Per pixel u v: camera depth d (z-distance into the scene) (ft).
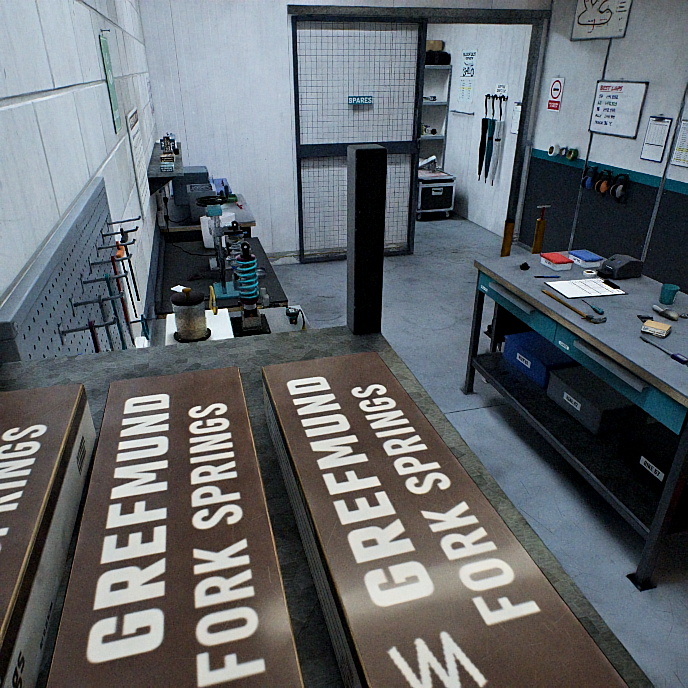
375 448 1.062
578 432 8.889
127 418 1.155
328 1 16.048
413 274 18.130
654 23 13.975
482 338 13.861
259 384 1.576
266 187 17.904
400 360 1.702
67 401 1.215
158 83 15.873
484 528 0.878
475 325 10.861
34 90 3.002
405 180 18.973
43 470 1.008
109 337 3.055
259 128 17.074
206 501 0.934
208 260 11.039
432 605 0.753
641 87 14.539
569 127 17.471
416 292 16.689
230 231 8.919
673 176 13.948
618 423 8.823
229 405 1.198
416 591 0.773
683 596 7.126
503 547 0.844
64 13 4.122
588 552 7.768
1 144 2.345
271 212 18.292
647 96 14.437
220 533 0.870
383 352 1.750
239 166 17.411
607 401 8.821
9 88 2.562
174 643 0.705
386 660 0.684
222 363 1.688
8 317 2.001
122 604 0.756
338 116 17.510
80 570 0.808
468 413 10.873
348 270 1.830
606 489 7.726
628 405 8.716
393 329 14.349
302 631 0.887
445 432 1.367
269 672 0.671
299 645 0.866
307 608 0.925
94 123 4.890
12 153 2.480
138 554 0.833
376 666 0.677
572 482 9.069
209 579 0.792
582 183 16.686
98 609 0.750
